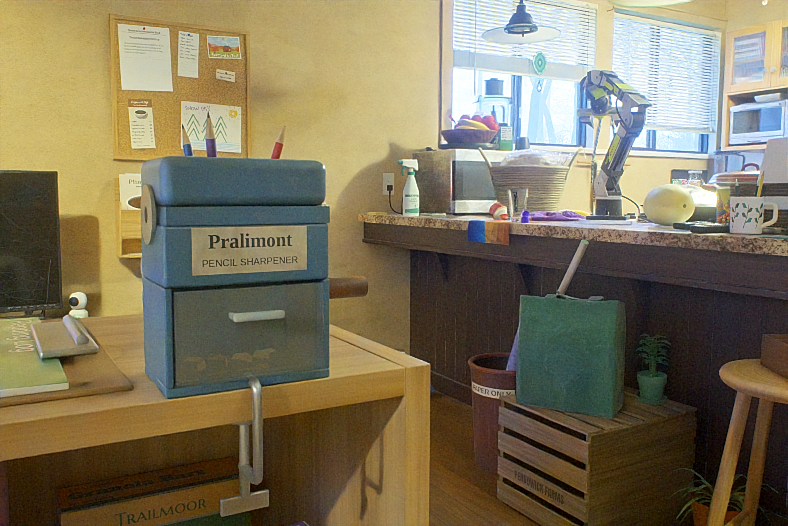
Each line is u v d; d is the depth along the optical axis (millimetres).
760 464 1731
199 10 3147
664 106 4720
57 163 2909
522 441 2188
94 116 2965
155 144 3090
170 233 341
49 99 2875
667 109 4742
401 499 425
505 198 3100
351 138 3577
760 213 1851
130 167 3054
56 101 2889
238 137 3273
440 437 2916
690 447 2162
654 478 2088
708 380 2222
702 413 2246
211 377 370
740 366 1644
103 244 3024
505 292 3100
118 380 371
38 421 317
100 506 540
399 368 412
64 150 2918
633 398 2262
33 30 2826
